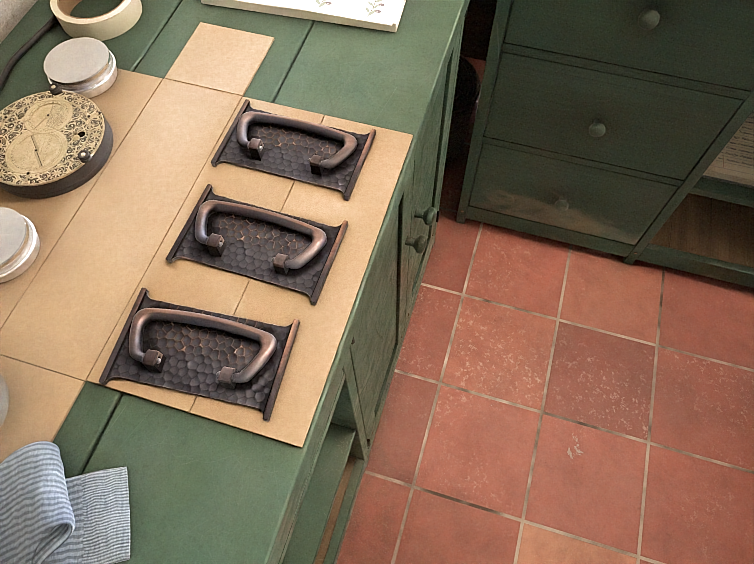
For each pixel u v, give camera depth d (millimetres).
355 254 525
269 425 455
